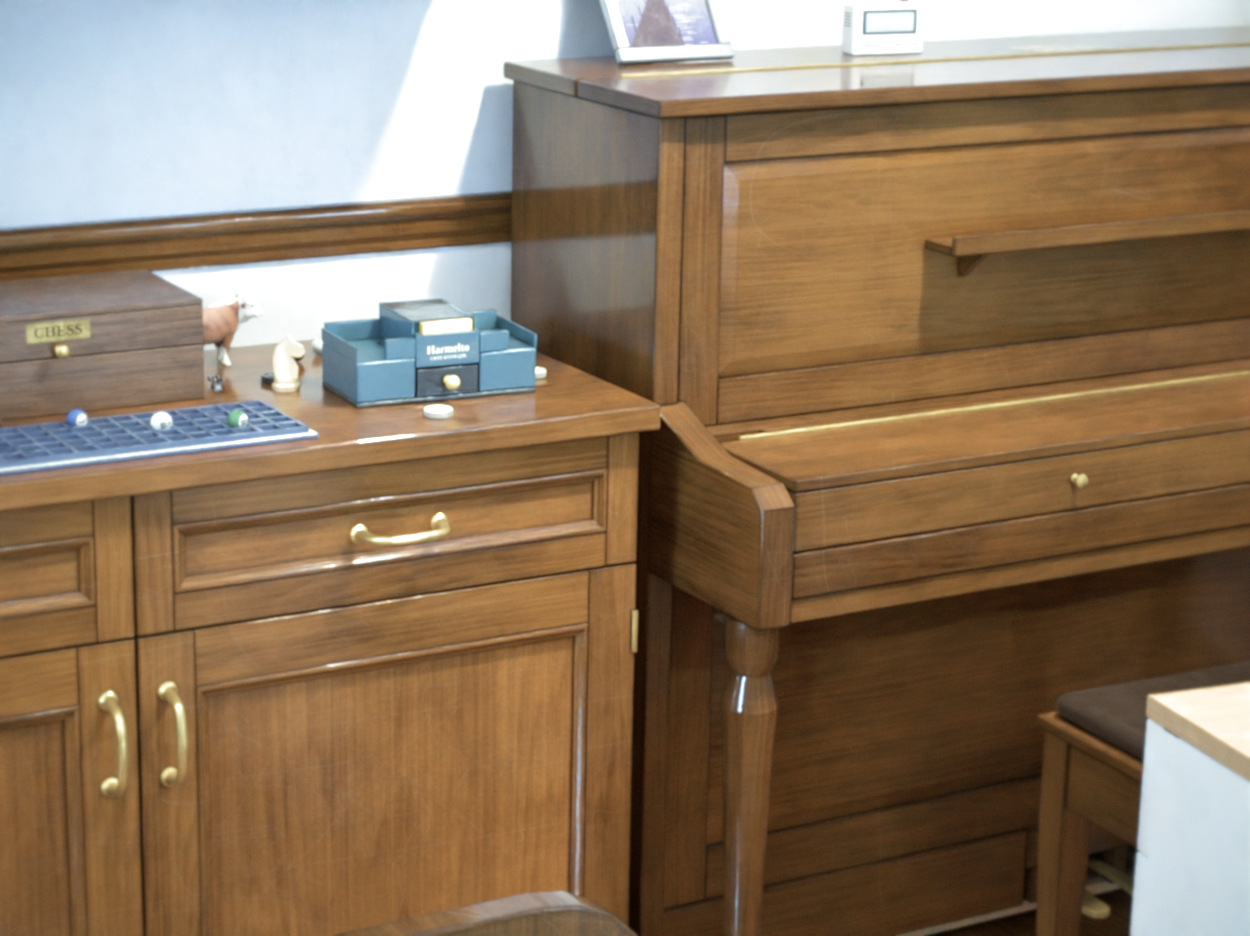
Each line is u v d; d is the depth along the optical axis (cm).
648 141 310.7
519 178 339.4
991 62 345.8
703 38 341.4
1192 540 332.6
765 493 300.4
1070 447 319.2
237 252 327.7
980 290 337.5
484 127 341.3
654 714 327.8
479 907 118.2
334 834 300.5
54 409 294.8
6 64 309.2
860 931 354.5
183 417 290.4
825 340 327.6
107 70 315.2
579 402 305.0
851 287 327.6
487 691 305.9
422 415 297.9
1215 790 229.4
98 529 276.9
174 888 291.3
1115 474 323.8
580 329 330.1
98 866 286.2
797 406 327.7
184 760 283.1
